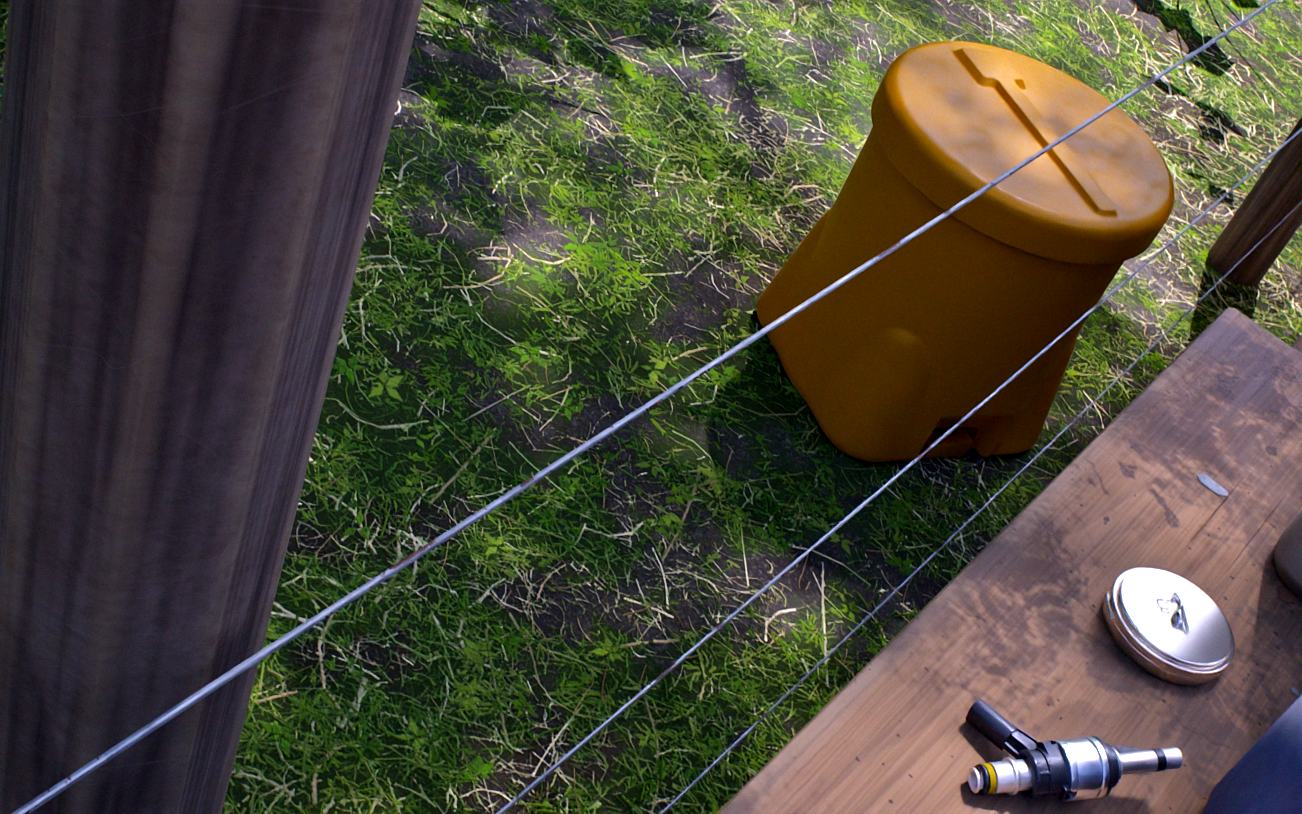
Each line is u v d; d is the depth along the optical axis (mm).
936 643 597
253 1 316
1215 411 761
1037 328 1912
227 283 364
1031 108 1926
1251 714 623
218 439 398
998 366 1943
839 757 545
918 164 1826
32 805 413
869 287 1940
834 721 556
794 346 2069
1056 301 1887
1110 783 552
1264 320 2573
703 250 2222
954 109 1884
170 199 342
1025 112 1914
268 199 351
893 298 1921
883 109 1881
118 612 431
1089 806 564
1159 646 616
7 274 385
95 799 488
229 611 452
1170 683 621
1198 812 578
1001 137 1872
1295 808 486
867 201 1926
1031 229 1794
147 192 343
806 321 2044
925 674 584
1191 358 787
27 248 368
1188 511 701
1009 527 658
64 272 364
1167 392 760
